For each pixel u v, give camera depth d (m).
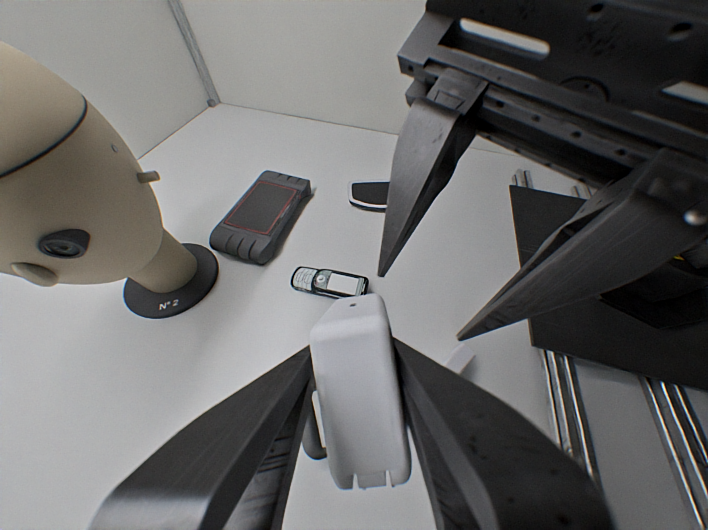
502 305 0.093
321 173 0.613
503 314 0.093
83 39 0.471
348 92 0.674
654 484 0.297
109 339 0.368
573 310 0.385
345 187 0.586
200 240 0.480
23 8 0.396
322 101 0.712
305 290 0.415
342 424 0.089
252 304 0.408
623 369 0.338
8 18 0.385
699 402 0.350
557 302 0.083
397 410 0.089
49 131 0.185
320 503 0.276
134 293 0.399
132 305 0.387
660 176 0.074
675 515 0.282
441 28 0.105
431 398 0.065
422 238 0.505
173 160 0.620
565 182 0.631
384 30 0.550
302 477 0.288
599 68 0.086
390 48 0.573
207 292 0.411
